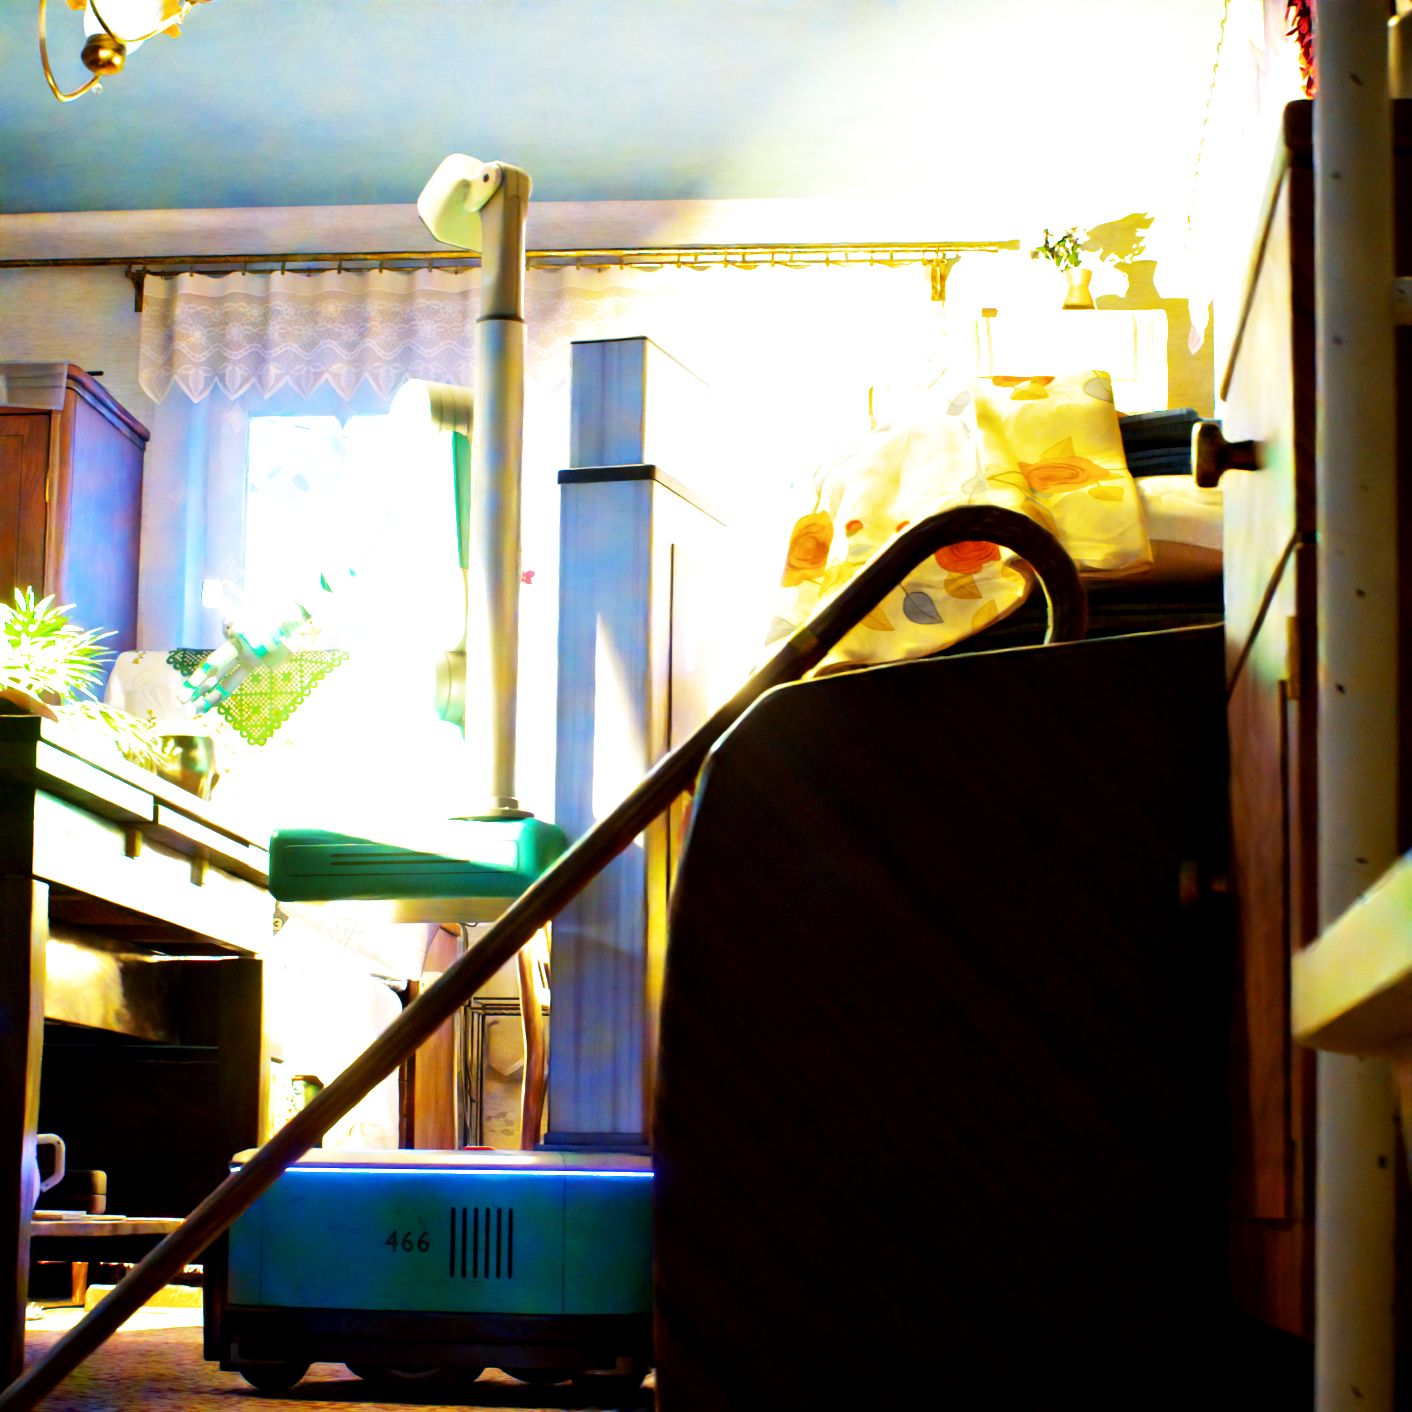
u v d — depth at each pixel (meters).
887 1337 1.733
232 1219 1.864
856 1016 1.758
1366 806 0.927
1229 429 1.690
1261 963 1.442
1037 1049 1.748
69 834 3.048
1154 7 6.166
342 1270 3.292
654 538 3.407
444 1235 3.266
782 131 6.924
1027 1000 1.752
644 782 1.853
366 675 6.696
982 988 1.755
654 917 3.368
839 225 7.409
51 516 6.812
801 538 3.300
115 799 3.080
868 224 7.404
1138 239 7.351
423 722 3.528
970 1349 1.729
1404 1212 1.268
